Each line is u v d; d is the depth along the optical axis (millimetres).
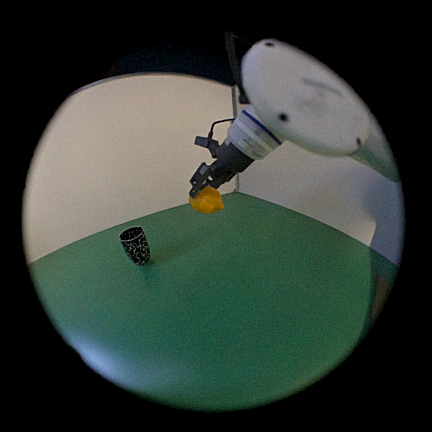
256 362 112
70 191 334
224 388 69
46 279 141
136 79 277
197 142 279
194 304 234
